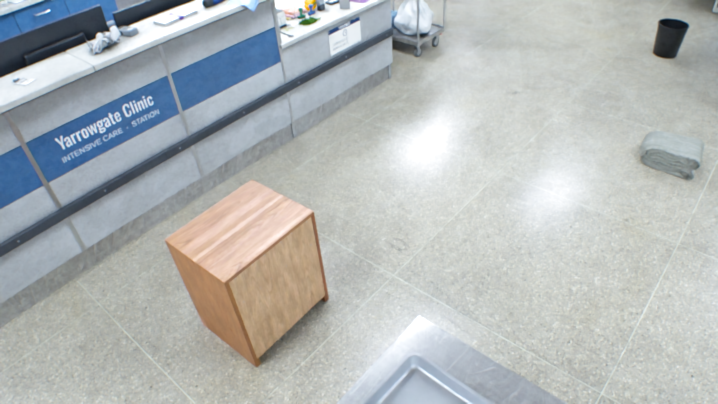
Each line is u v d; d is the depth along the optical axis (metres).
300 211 2.182
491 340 2.322
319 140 3.696
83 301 2.649
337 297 2.575
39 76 2.278
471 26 5.169
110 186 2.692
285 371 2.266
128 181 2.768
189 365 2.315
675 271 2.552
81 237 2.695
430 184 3.225
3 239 2.365
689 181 3.090
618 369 2.159
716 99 3.824
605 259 2.650
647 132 3.527
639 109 3.766
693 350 2.197
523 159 3.367
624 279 2.538
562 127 3.635
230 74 3.046
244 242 2.057
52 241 2.571
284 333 2.361
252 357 2.232
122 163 2.719
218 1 2.854
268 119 3.437
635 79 4.129
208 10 2.787
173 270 2.787
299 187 3.286
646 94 3.932
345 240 2.887
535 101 3.937
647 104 3.816
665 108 3.759
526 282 2.569
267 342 2.277
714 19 5.051
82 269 2.806
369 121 3.854
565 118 3.725
